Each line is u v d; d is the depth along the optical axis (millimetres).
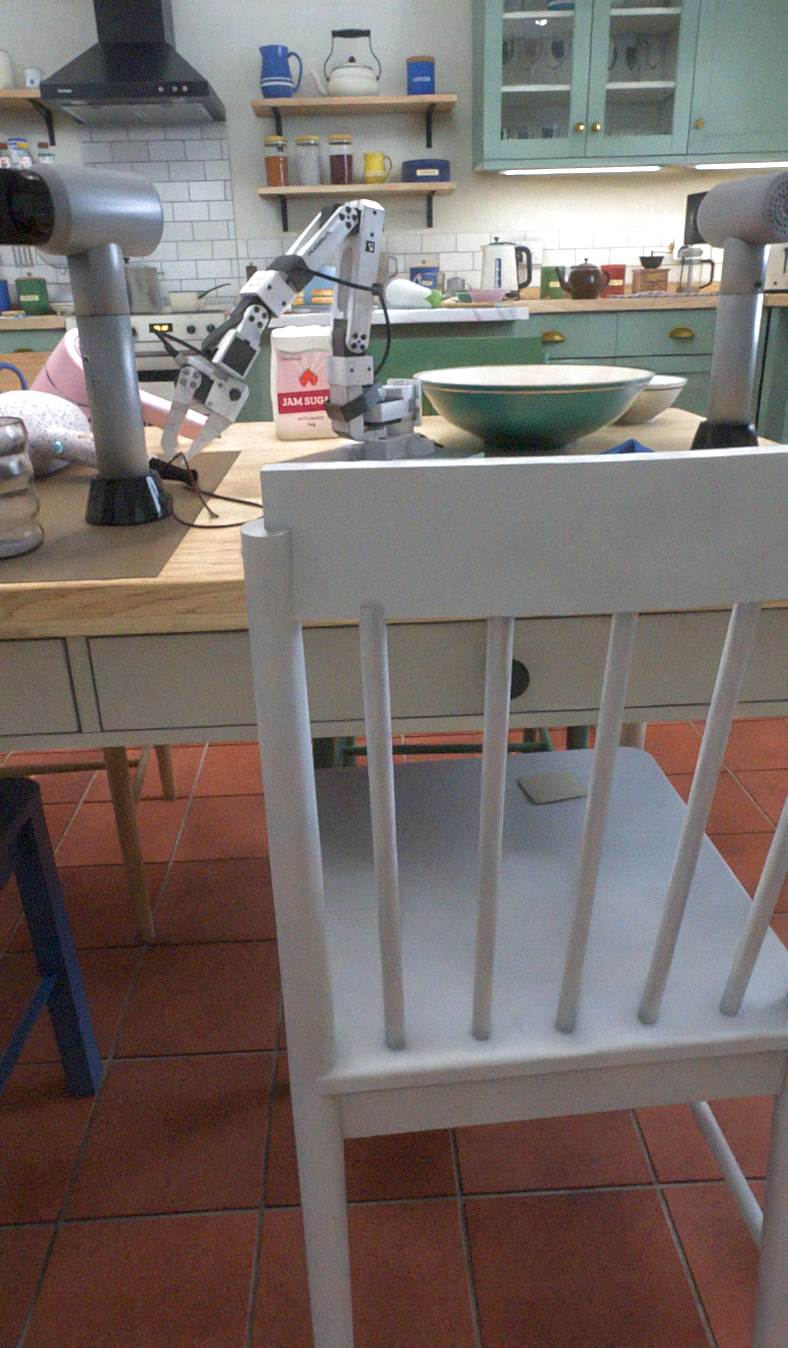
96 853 1671
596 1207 1000
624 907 775
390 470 425
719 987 684
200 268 3833
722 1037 641
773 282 3485
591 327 3430
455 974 705
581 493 428
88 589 634
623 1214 992
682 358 3487
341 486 428
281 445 1192
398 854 859
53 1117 1131
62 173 682
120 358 757
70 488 957
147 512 794
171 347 870
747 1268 936
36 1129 1116
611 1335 880
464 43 3580
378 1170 1049
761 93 3407
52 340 3365
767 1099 1125
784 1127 682
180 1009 1297
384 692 476
